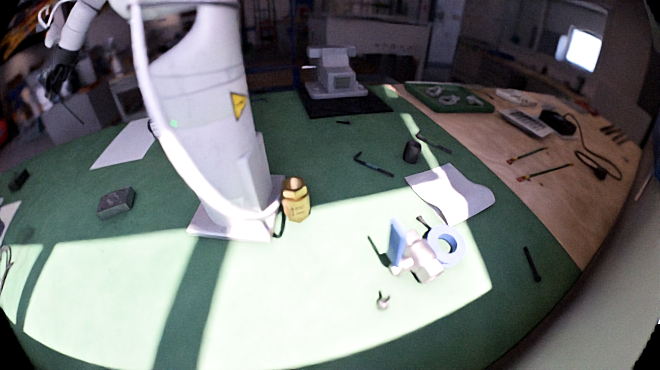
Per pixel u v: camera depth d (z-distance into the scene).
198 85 0.149
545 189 0.336
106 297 0.167
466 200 0.290
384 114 0.541
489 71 2.396
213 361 0.148
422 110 0.576
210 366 0.143
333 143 0.429
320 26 1.885
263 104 0.579
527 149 0.451
